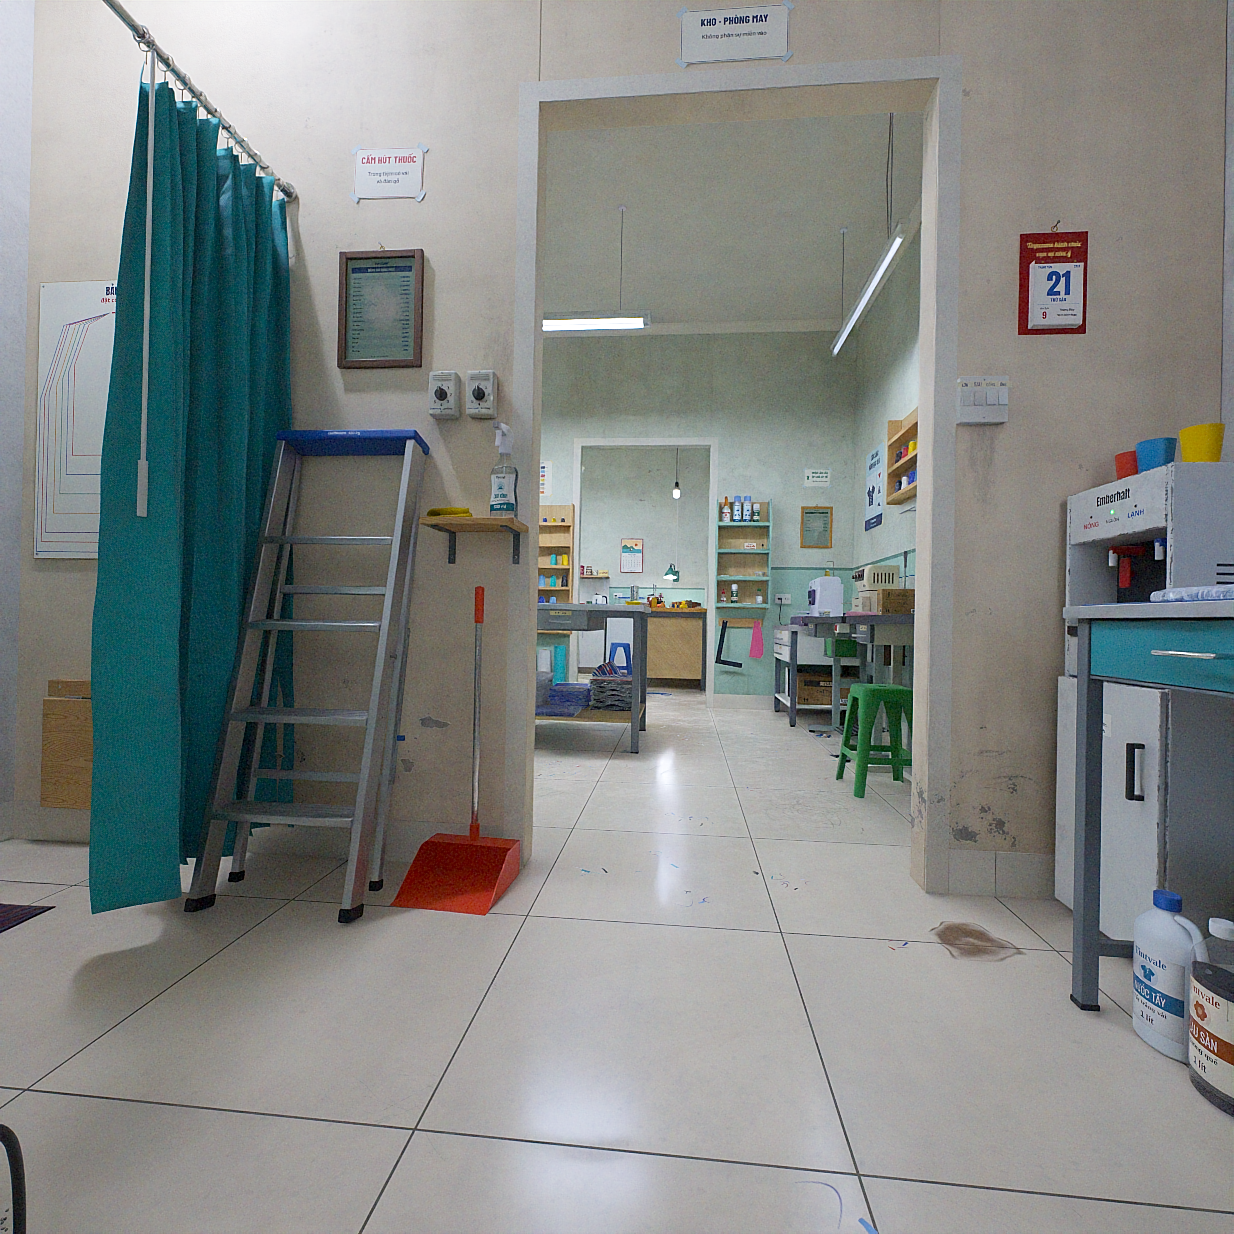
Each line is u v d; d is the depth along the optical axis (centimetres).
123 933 130.5
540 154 171.7
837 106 168.8
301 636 175.1
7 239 178.5
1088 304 155.8
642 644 382.7
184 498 144.7
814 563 484.0
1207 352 153.1
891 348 400.8
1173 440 131.6
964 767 157.8
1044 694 156.1
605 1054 97.0
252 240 158.6
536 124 169.3
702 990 114.4
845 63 161.6
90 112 182.5
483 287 170.8
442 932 133.6
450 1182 74.5
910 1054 98.4
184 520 145.0
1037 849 156.0
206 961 120.6
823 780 270.4
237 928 133.5
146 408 127.5
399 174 173.1
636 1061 95.6
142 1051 95.6
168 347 132.3
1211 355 153.0
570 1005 109.2
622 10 167.7
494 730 169.5
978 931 138.5
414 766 171.5
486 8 171.3
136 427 130.0
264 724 159.7
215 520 153.1
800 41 163.1
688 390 494.4
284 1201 71.7
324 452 171.5
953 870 157.6
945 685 158.1
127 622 126.7
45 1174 74.5
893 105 168.1
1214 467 118.6
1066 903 146.7
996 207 158.1
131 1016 103.8
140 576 129.0
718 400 492.1
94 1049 95.9
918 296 355.5
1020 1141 82.2
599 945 129.5
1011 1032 104.3
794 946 130.7
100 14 182.4
